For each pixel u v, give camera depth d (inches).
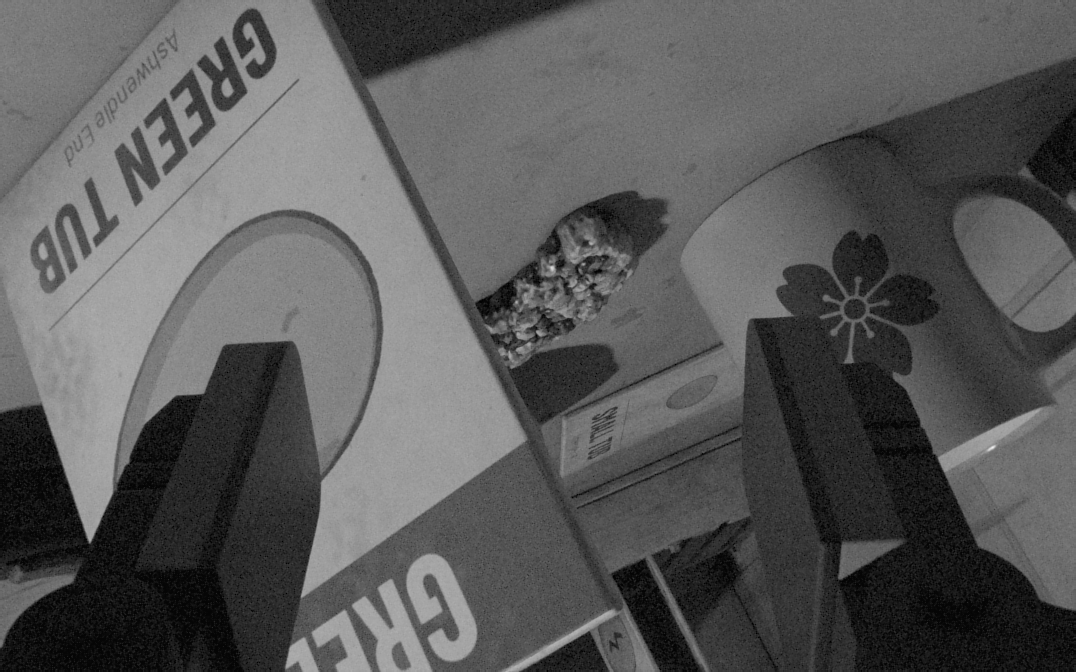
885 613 3.35
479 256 16.23
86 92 10.10
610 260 16.86
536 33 12.28
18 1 8.90
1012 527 29.42
